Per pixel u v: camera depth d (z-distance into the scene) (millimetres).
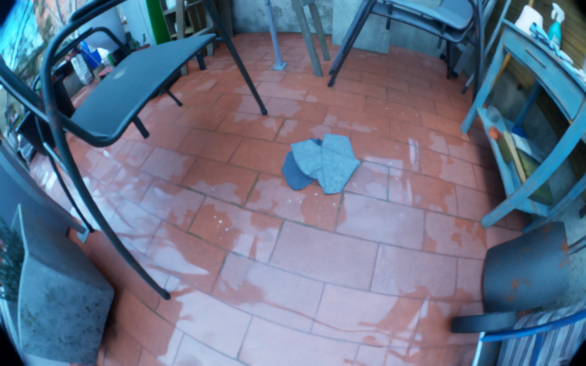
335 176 656
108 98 383
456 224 556
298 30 1640
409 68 1185
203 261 542
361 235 571
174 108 1013
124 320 401
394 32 1369
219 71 1227
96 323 294
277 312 460
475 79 651
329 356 383
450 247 515
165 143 846
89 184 737
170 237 585
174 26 1322
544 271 208
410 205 614
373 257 531
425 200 619
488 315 243
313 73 1114
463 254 493
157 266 526
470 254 488
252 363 374
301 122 858
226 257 552
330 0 1314
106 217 626
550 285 168
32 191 292
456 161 707
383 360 357
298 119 871
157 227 606
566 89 132
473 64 1128
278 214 625
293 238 579
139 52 542
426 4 1037
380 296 465
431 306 423
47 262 187
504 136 478
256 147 788
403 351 362
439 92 1014
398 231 568
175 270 522
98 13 138
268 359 383
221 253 557
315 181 686
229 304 473
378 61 1226
